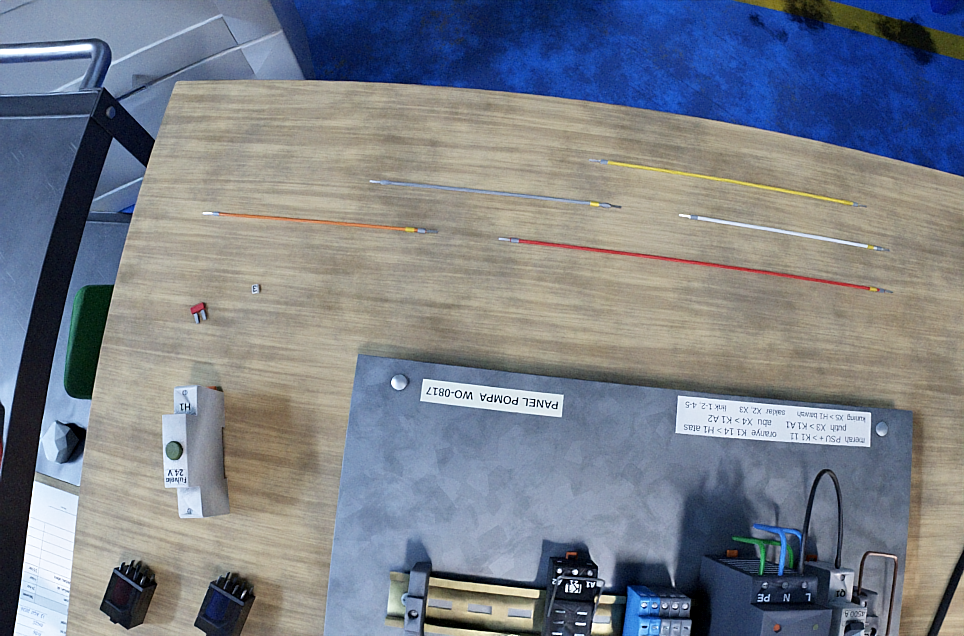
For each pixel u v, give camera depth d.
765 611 0.257
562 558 0.356
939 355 0.409
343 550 0.362
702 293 0.420
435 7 1.487
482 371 0.387
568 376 0.408
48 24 0.782
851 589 0.309
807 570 0.341
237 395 0.406
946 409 0.399
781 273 0.422
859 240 0.430
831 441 0.374
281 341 0.414
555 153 0.445
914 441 0.394
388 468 0.374
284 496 0.391
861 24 1.494
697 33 1.470
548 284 0.422
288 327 0.416
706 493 0.369
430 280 0.423
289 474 0.394
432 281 0.423
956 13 1.518
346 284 0.423
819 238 0.428
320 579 0.378
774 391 0.404
